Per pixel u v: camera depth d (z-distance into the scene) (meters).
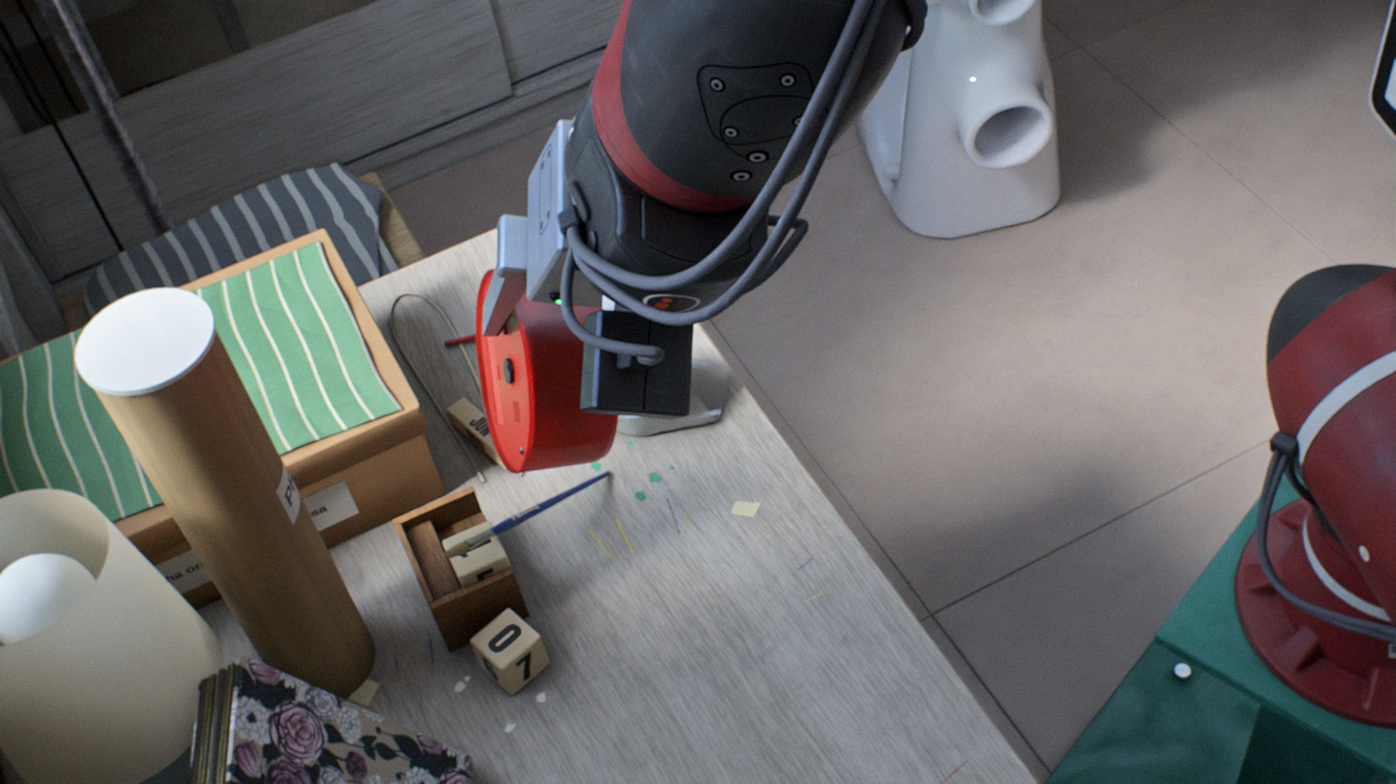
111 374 0.864
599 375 0.657
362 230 1.841
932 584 1.993
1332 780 1.314
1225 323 2.217
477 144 2.618
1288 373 0.934
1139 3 2.699
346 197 1.857
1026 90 2.141
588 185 0.633
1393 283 0.928
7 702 0.873
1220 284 2.266
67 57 1.915
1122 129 2.500
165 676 0.918
